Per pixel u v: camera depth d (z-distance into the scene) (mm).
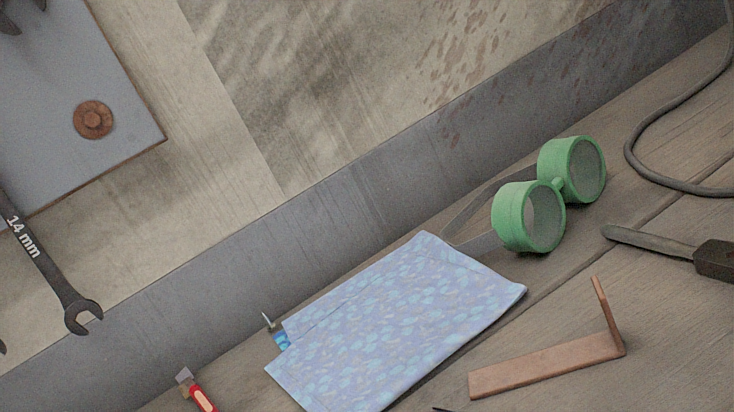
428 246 606
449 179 703
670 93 678
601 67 749
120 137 552
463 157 704
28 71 515
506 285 490
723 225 449
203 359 639
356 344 521
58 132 533
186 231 608
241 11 588
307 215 650
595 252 492
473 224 621
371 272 624
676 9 775
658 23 768
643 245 461
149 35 563
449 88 681
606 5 735
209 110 594
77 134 539
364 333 530
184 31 573
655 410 342
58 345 585
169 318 618
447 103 685
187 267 615
